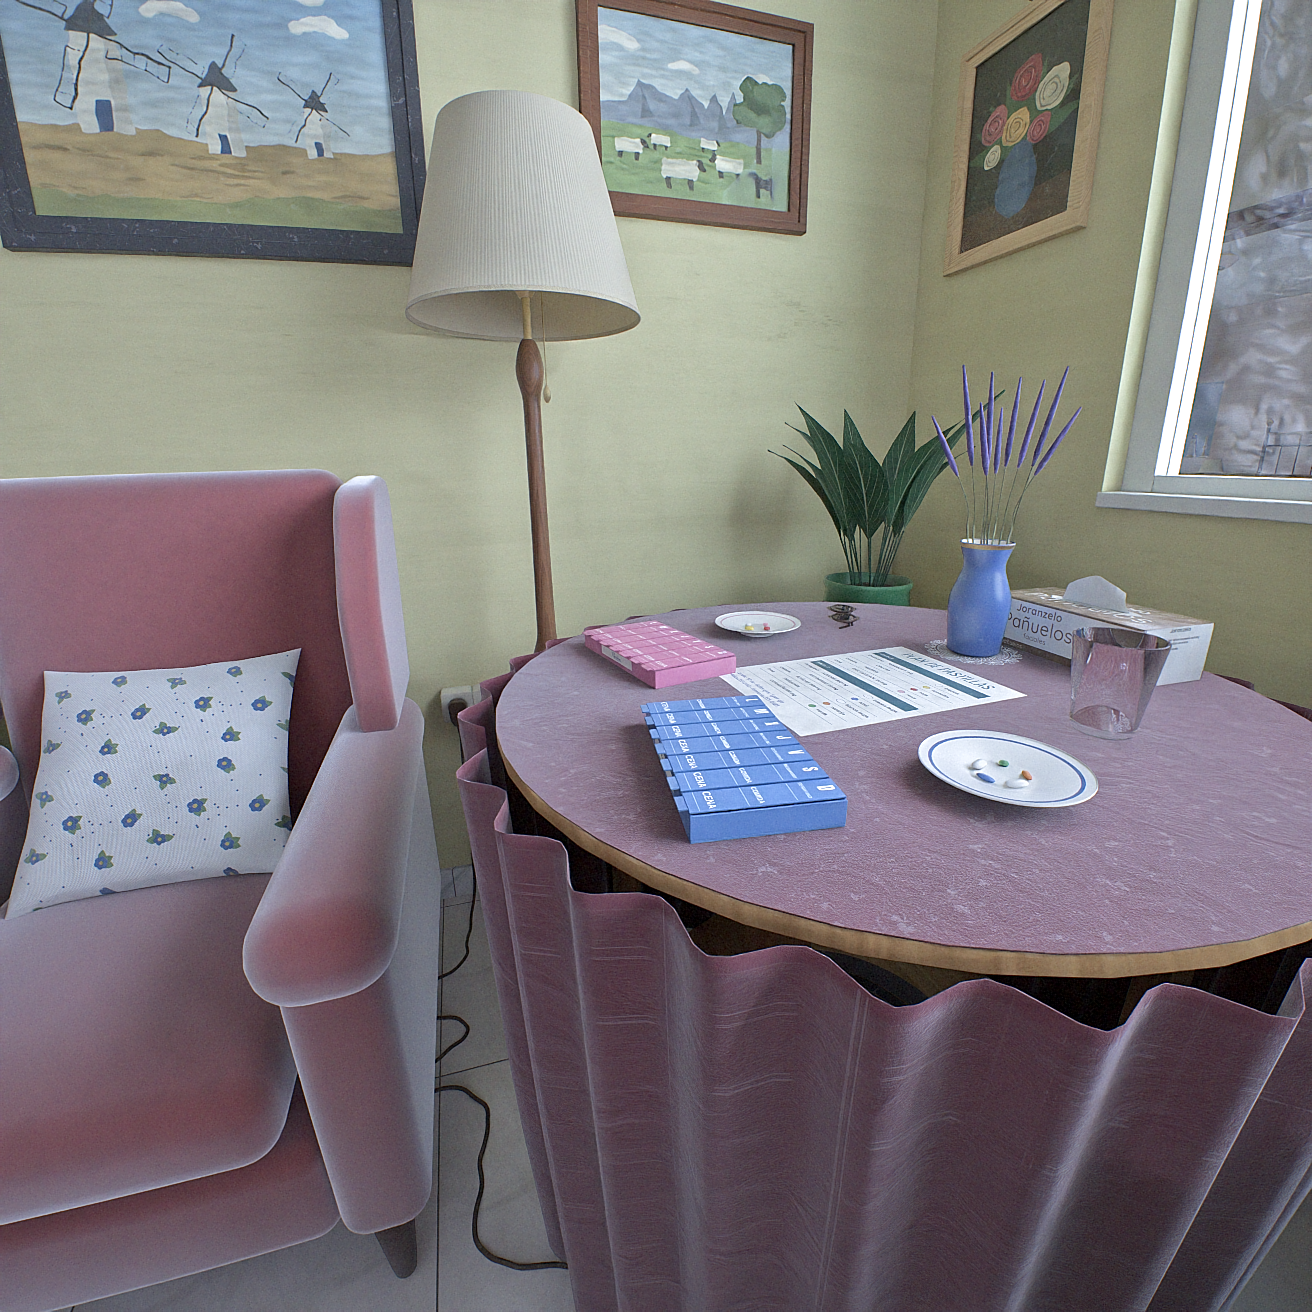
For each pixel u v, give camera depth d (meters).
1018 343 1.173
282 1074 0.644
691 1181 0.437
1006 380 1.210
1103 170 0.977
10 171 0.892
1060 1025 0.299
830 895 0.375
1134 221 0.942
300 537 1.049
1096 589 0.795
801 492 1.468
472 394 1.198
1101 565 1.063
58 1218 0.574
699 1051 0.371
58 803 0.840
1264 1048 0.297
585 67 1.079
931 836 0.432
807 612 1.083
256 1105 0.597
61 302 0.970
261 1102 0.601
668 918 0.383
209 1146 0.575
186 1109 0.576
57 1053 0.611
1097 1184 0.366
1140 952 0.324
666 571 1.421
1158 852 0.407
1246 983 0.683
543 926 0.479
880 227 1.346
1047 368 1.121
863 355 1.418
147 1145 0.559
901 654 0.840
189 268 1.011
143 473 1.071
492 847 0.550
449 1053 1.075
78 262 0.963
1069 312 1.066
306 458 1.143
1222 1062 0.309
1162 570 0.966
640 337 1.262
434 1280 0.758
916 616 1.047
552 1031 0.516
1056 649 0.795
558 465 1.284
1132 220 0.945
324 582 1.068
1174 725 0.603
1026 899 0.367
